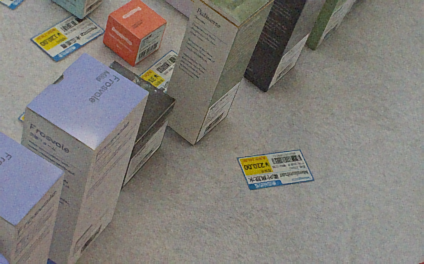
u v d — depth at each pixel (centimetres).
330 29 96.1
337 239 81.0
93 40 89.0
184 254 75.9
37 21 88.8
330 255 79.7
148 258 74.8
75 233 66.9
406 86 96.5
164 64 89.2
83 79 62.2
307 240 80.1
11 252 56.6
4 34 86.6
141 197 78.5
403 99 95.0
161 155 82.0
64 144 59.9
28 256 60.8
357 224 82.7
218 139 85.0
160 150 82.3
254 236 78.9
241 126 86.8
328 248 80.1
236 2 72.4
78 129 59.3
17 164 57.1
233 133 85.9
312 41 95.6
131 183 79.2
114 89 62.4
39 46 86.5
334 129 89.6
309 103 91.1
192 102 80.1
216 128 85.8
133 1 88.0
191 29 74.8
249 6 72.5
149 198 78.6
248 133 86.4
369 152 88.8
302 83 92.7
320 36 94.5
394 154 89.5
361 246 81.2
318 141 88.0
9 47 85.7
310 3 82.1
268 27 85.0
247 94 89.7
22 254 59.1
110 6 92.8
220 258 76.5
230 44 72.9
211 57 75.2
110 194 70.1
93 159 59.6
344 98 92.8
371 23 101.8
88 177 61.1
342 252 80.2
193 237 77.2
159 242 76.0
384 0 105.1
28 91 82.9
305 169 85.2
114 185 69.6
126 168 70.0
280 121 88.5
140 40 85.2
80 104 60.7
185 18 94.5
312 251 79.5
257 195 81.9
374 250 81.3
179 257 75.6
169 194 79.4
